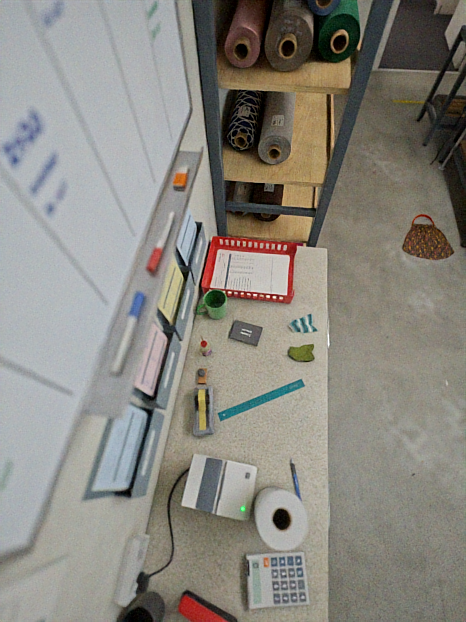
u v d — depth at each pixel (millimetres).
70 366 401
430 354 2014
